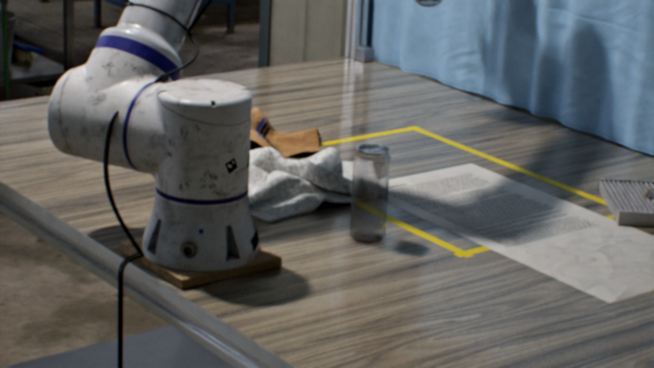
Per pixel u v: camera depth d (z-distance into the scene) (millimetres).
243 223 2513
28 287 4722
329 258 2609
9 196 2894
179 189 2460
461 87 3766
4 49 6194
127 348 3777
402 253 2650
